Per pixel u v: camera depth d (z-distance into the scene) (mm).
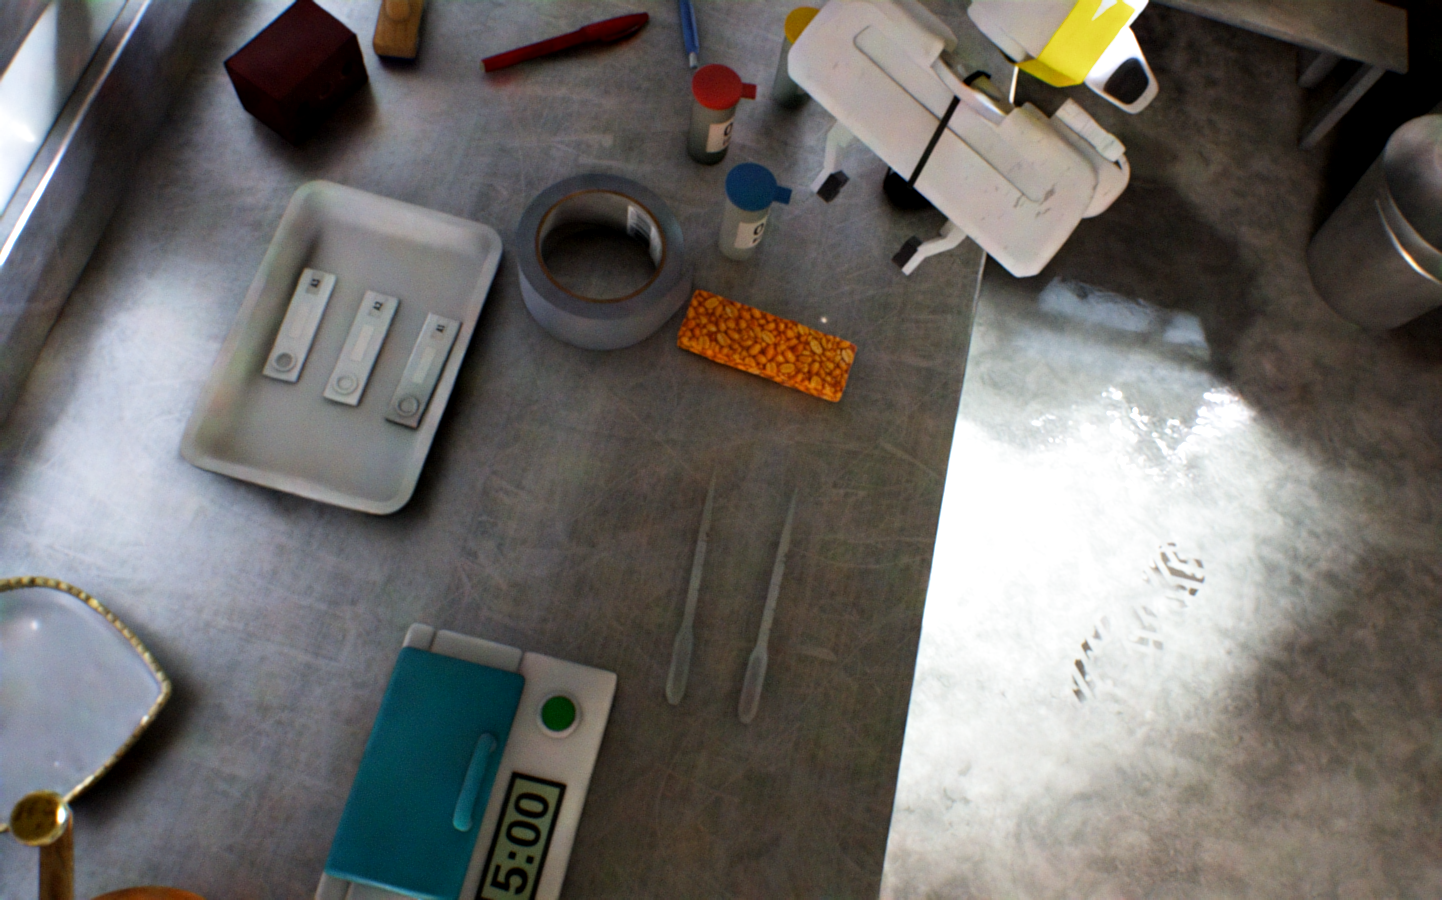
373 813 576
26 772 613
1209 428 1838
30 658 635
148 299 727
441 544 694
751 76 857
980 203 662
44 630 641
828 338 767
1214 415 1848
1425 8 2268
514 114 816
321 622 668
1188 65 2120
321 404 713
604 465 727
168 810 619
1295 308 1948
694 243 797
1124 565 1729
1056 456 1783
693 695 680
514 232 781
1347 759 1662
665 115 833
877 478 749
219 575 670
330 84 776
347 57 770
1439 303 1837
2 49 273
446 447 717
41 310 692
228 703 644
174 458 692
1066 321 1878
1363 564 1784
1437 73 2205
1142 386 1850
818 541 727
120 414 697
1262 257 1979
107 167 723
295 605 669
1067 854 1559
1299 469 1832
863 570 724
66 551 663
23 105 644
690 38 851
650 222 753
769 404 758
